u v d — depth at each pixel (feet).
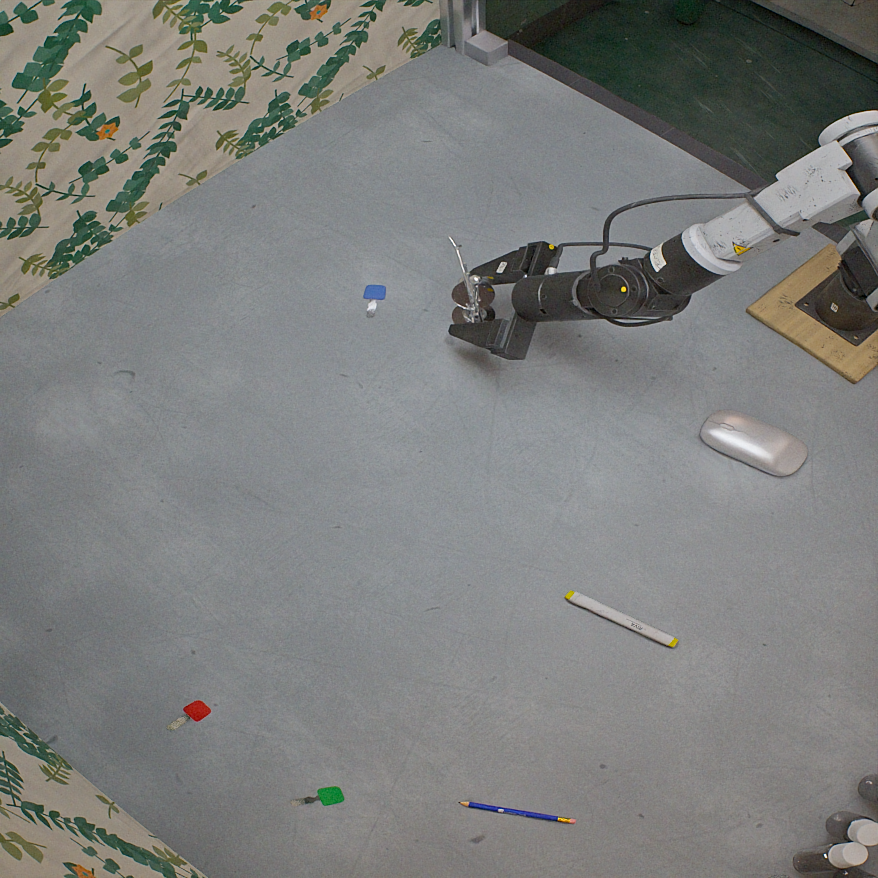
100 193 3.478
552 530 3.373
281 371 3.587
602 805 3.061
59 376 3.605
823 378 3.532
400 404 3.534
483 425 3.502
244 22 3.150
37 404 3.570
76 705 3.202
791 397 3.511
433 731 3.158
